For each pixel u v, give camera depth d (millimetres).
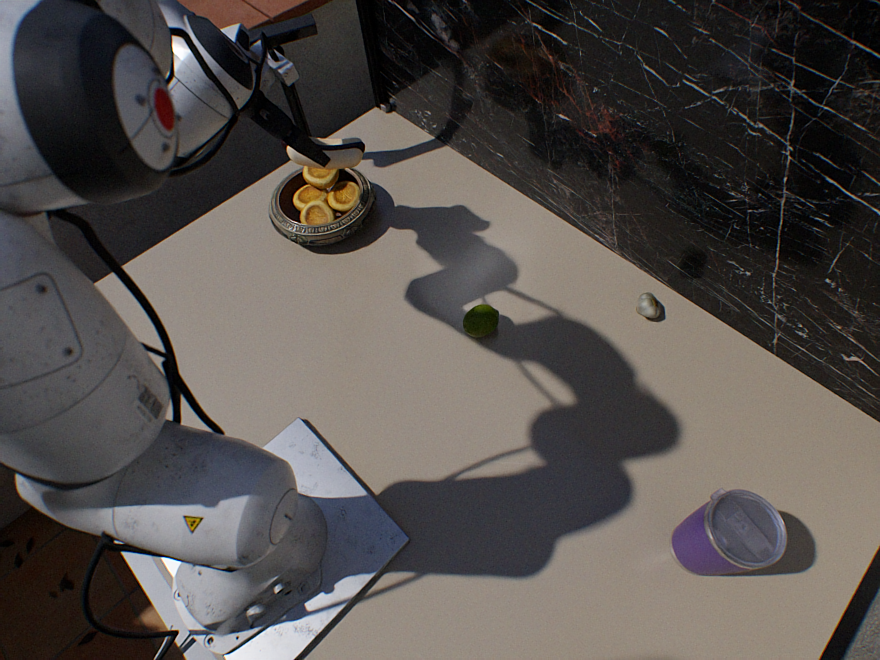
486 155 1141
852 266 708
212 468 435
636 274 1012
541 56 860
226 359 944
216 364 940
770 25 596
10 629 1516
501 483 811
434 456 837
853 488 788
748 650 686
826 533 757
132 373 348
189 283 1039
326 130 1618
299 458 830
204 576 653
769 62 621
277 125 790
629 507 785
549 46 835
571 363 916
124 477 431
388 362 929
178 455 442
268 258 1065
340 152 919
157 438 456
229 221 1123
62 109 254
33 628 1515
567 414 866
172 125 309
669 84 730
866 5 525
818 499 782
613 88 800
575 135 917
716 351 918
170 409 896
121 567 1593
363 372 921
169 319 995
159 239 1437
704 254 879
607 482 806
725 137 720
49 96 251
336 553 754
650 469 814
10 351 272
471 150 1169
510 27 868
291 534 665
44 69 249
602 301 982
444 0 936
